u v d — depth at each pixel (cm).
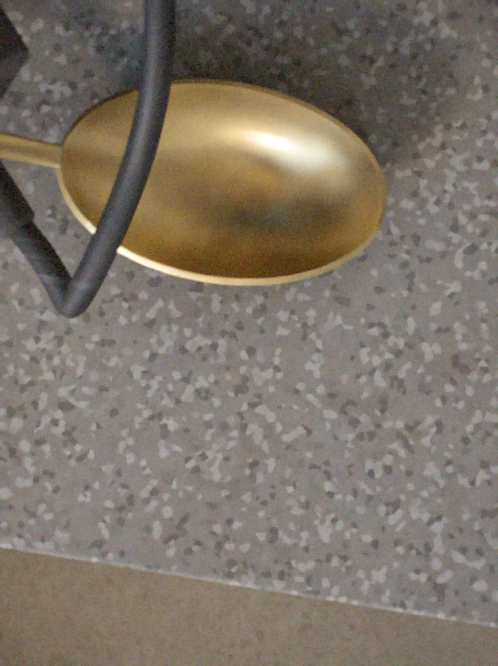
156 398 51.8
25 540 51.7
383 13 52.1
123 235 36.9
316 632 142.3
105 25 52.1
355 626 142.3
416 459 51.8
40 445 51.8
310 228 51.1
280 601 142.4
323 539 51.7
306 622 142.3
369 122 52.0
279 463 51.8
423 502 51.7
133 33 52.1
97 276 37.4
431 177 52.0
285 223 51.4
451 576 51.7
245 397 51.8
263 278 50.0
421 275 51.9
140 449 51.8
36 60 52.1
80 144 50.6
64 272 38.1
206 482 51.8
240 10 52.1
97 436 51.8
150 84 34.8
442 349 51.9
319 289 51.9
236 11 52.1
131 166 35.8
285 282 50.0
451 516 51.7
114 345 51.9
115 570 142.4
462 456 51.8
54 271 37.9
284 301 51.9
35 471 51.8
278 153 51.4
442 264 51.9
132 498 51.7
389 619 142.3
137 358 51.8
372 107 52.0
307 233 51.1
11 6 52.1
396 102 52.0
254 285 51.9
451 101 52.0
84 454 51.8
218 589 142.4
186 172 51.7
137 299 51.9
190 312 51.9
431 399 51.8
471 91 52.0
